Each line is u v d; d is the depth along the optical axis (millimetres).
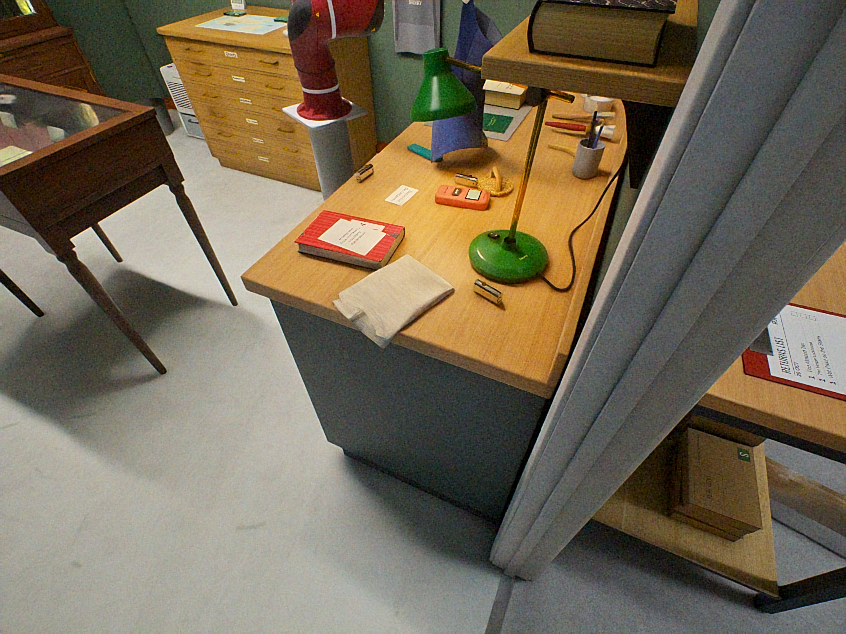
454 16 2352
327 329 945
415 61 2612
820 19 241
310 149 2569
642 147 539
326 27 1298
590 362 514
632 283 413
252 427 1643
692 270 365
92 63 3165
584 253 955
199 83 2579
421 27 2423
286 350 1903
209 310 2076
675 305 396
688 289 379
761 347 760
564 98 642
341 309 831
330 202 1104
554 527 912
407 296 847
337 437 1430
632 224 393
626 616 1226
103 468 1533
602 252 925
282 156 2708
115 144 1344
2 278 1860
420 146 1298
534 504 873
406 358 888
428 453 1193
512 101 1503
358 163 2998
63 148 1215
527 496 860
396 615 1229
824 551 1340
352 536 1375
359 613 1233
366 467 1532
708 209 337
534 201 1104
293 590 1273
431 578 1293
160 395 1743
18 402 1723
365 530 1387
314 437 1613
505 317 821
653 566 1313
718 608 1238
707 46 288
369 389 1067
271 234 2502
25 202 1176
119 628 1211
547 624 1214
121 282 2218
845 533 1284
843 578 974
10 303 2114
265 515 1420
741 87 276
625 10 394
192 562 1325
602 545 1354
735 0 256
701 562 1180
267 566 1316
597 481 702
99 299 1461
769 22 251
